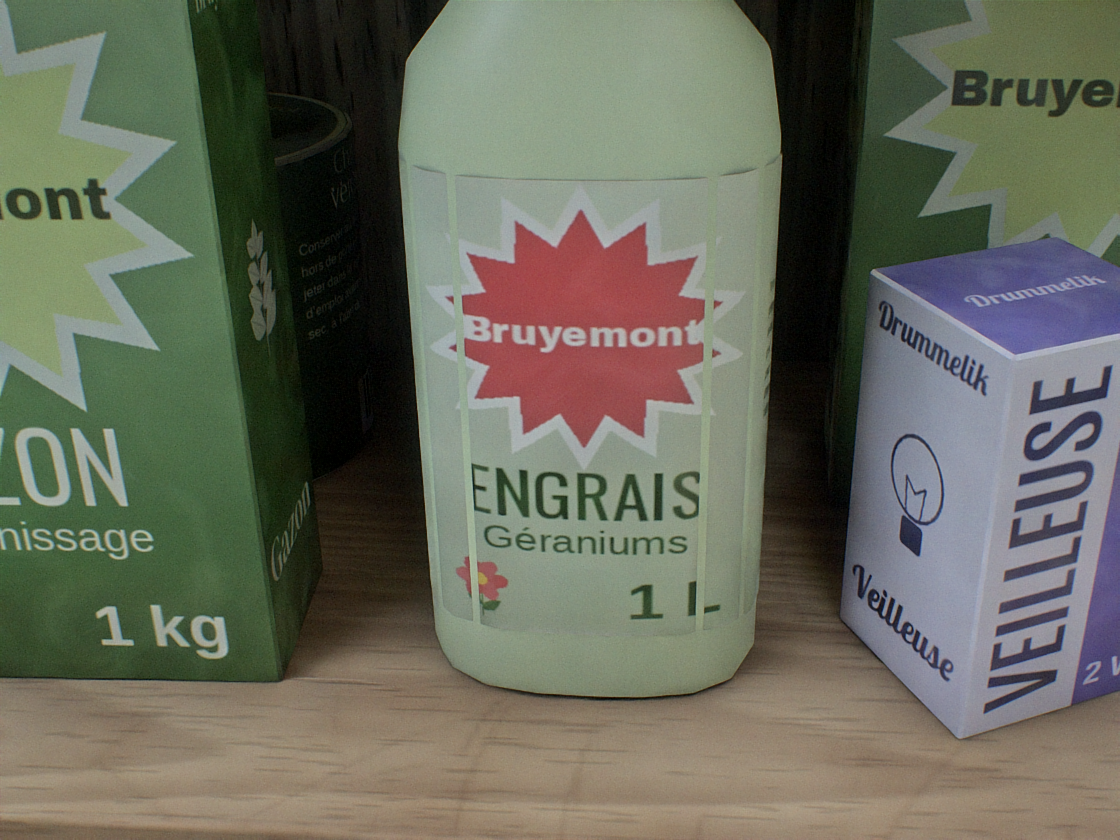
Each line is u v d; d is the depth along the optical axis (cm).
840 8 53.3
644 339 34.3
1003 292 36.2
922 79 41.8
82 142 33.6
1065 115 41.8
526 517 37.0
